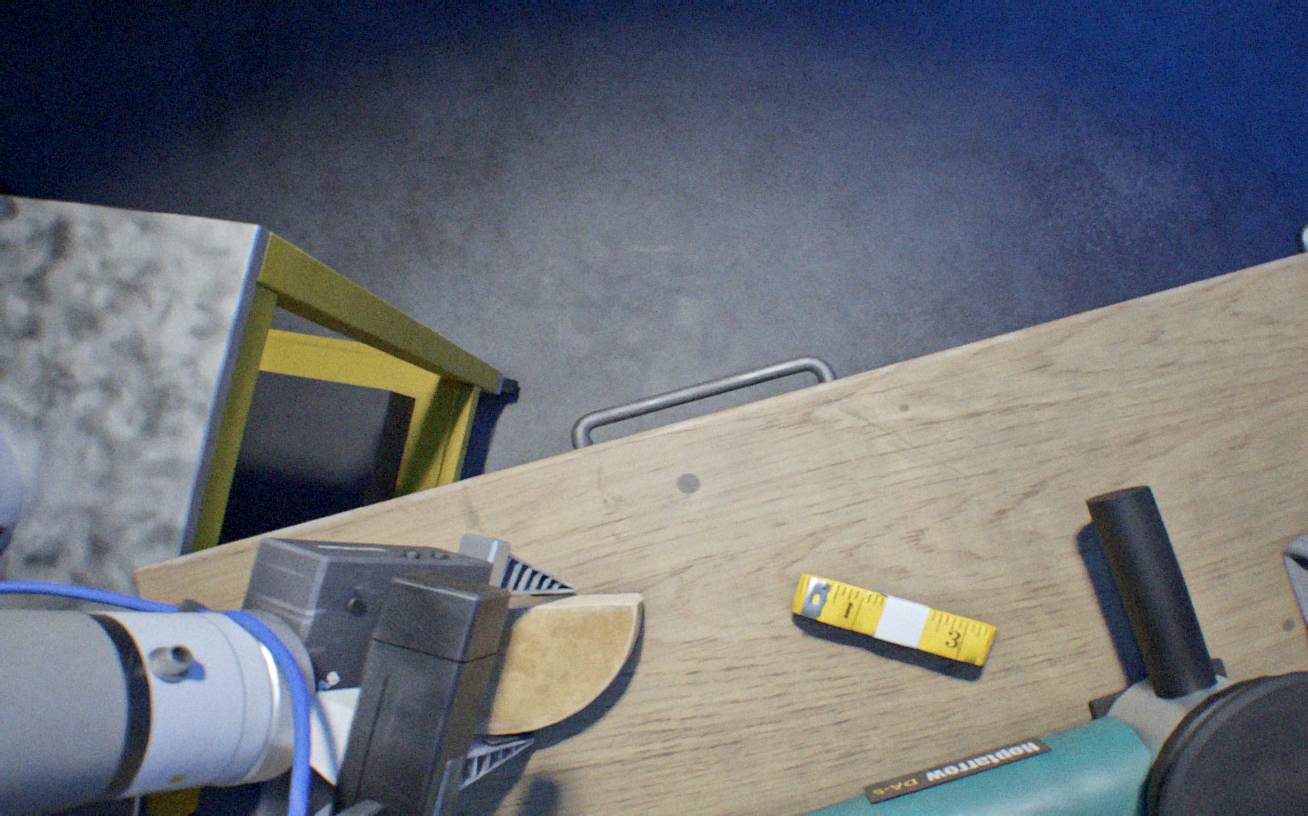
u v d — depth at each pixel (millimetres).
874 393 458
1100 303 1371
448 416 1144
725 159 1399
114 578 526
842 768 440
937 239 1383
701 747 442
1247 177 1389
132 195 1405
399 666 262
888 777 440
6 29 1438
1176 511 451
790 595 449
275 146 1409
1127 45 1412
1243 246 1378
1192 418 455
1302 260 463
